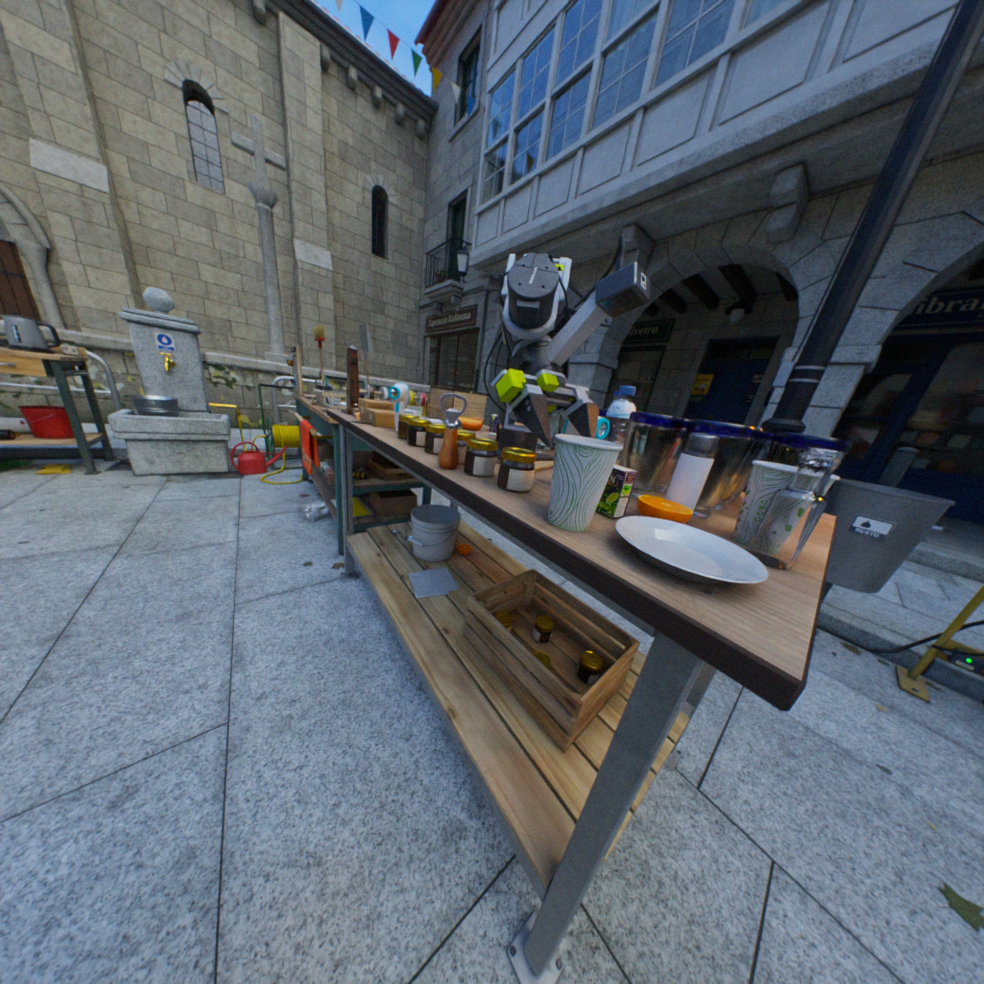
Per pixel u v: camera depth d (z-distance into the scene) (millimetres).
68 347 2191
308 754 785
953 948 621
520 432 687
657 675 287
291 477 2784
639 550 300
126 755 733
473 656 852
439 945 544
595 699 675
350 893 583
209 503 2061
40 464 2289
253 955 508
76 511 1737
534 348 367
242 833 638
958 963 603
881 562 1209
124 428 2178
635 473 398
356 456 1921
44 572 1259
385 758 800
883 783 914
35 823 612
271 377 4080
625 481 394
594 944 566
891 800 872
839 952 597
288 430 3006
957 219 2509
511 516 376
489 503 410
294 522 1970
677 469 434
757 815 793
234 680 941
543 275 310
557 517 355
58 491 1931
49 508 1728
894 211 1202
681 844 718
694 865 686
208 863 594
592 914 599
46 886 544
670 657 275
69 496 1890
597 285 304
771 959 577
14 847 580
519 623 992
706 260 4147
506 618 916
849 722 1104
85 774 691
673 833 735
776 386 1530
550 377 349
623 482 394
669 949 572
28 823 611
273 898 565
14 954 481
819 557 383
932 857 759
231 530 1771
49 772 686
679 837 730
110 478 2224
